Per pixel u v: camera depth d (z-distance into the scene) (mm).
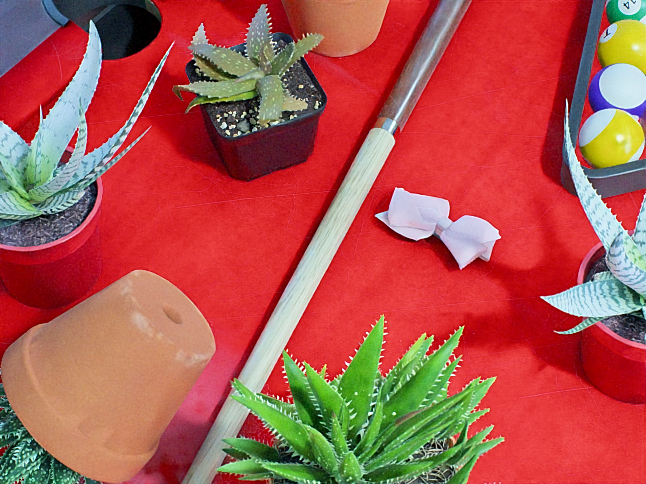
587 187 945
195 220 1144
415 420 843
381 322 851
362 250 1123
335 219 1115
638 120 1199
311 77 1147
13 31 1221
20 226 1043
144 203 1155
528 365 1057
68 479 947
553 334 1073
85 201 1057
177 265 1118
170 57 1252
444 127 1198
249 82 1127
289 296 1074
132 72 1242
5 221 1023
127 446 942
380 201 1152
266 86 1113
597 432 1023
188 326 956
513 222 1137
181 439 1026
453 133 1194
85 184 1051
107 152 1023
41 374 931
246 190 1161
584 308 941
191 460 1015
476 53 1248
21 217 1013
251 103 1135
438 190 1158
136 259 1122
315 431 802
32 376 930
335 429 822
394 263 1115
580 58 1242
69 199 1031
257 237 1132
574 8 1279
